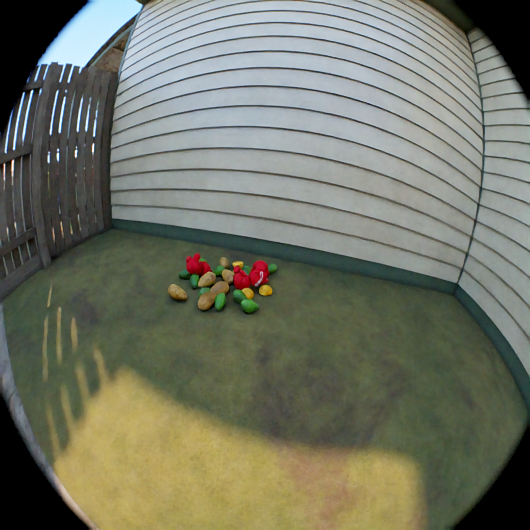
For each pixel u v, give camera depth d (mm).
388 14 496
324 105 1008
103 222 1531
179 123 1190
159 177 1388
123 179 1449
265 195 1321
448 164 917
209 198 1391
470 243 1048
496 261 698
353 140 1058
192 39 867
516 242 456
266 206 1343
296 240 1391
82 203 1161
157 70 992
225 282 963
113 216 1626
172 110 1147
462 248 1098
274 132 1144
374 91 887
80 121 794
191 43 883
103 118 1104
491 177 681
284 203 1317
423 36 477
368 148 1064
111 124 1215
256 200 1342
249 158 1236
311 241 1374
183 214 1477
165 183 1395
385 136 999
